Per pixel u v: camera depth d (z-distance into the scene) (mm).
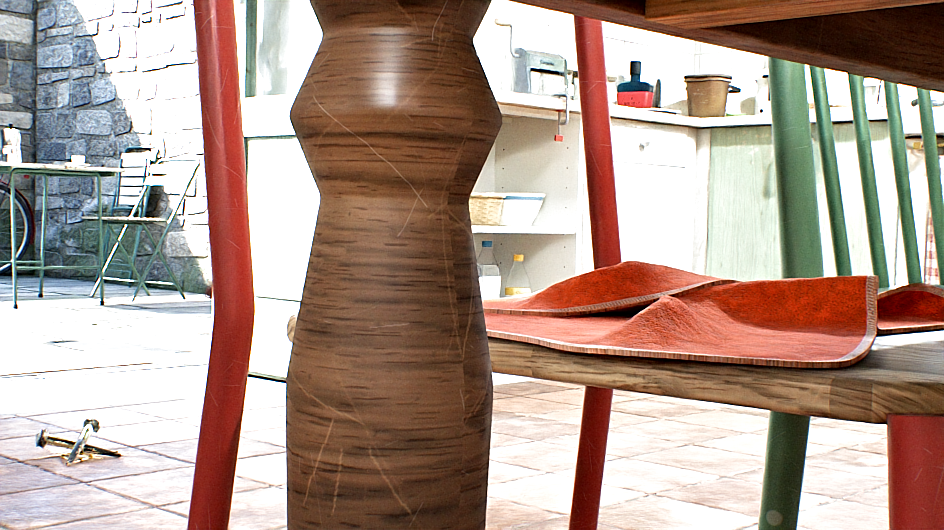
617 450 2737
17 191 8486
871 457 2742
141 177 8022
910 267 1164
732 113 4283
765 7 449
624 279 662
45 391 3399
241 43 3797
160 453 2578
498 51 4200
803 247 1031
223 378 646
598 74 927
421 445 370
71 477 2332
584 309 651
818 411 452
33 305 6315
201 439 653
